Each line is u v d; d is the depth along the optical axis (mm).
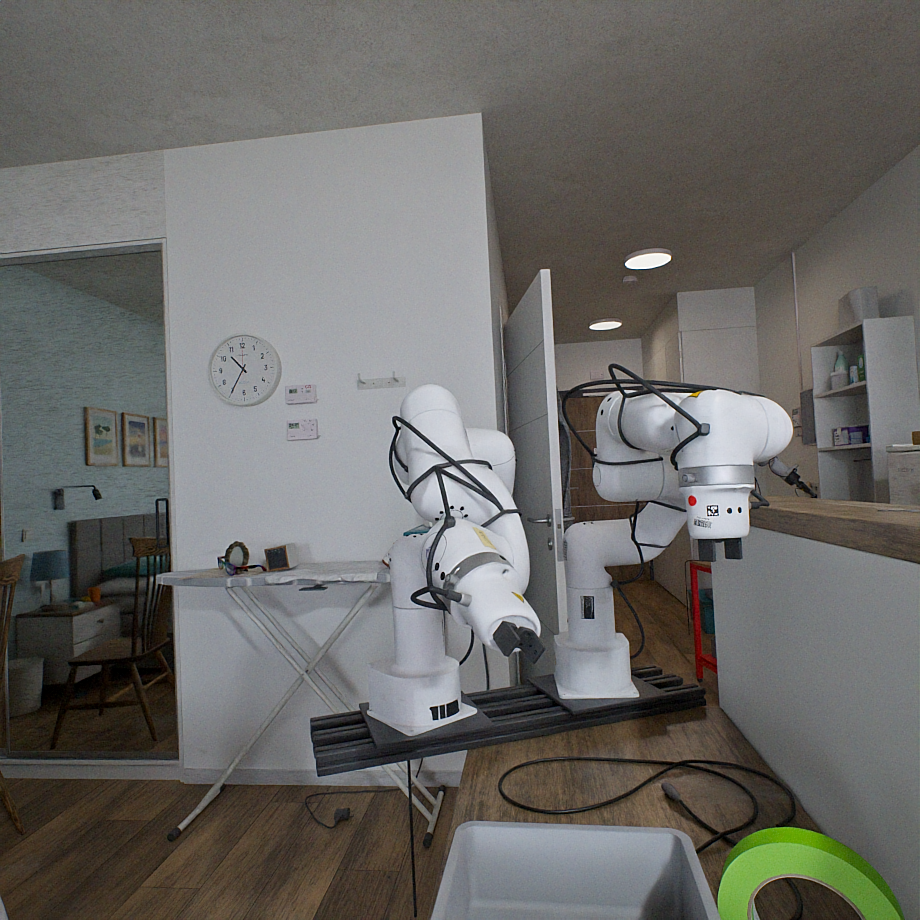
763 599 829
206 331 2609
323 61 2150
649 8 1975
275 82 2249
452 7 1932
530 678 1124
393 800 2345
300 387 2518
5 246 2731
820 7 2006
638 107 2510
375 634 2490
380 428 2509
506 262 4245
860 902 436
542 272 2496
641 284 4891
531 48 2134
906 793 521
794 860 456
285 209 2581
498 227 3646
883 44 2199
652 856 561
